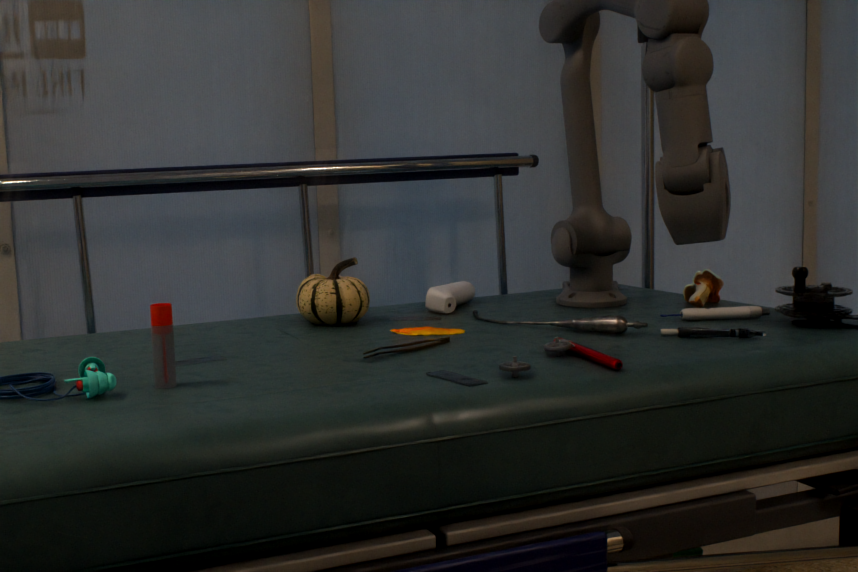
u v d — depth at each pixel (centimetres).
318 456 85.0
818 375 103.7
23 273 154.9
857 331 113.9
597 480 95.3
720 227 122.4
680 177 123.1
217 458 82.5
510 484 91.8
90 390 95.9
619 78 187.8
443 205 178.3
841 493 101.7
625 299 142.9
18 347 129.8
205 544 82.5
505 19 178.5
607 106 187.5
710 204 121.8
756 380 101.0
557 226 144.3
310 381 100.6
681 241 125.9
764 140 201.1
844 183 209.5
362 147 171.7
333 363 109.5
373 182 161.9
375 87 171.4
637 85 189.3
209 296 165.6
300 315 146.8
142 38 157.2
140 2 156.5
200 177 150.3
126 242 159.9
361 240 173.6
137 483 79.8
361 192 172.6
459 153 178.3
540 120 183.0
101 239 158.5
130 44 156.7
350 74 169.5
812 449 104.4
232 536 83.2
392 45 171.6
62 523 78.0
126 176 146.6
